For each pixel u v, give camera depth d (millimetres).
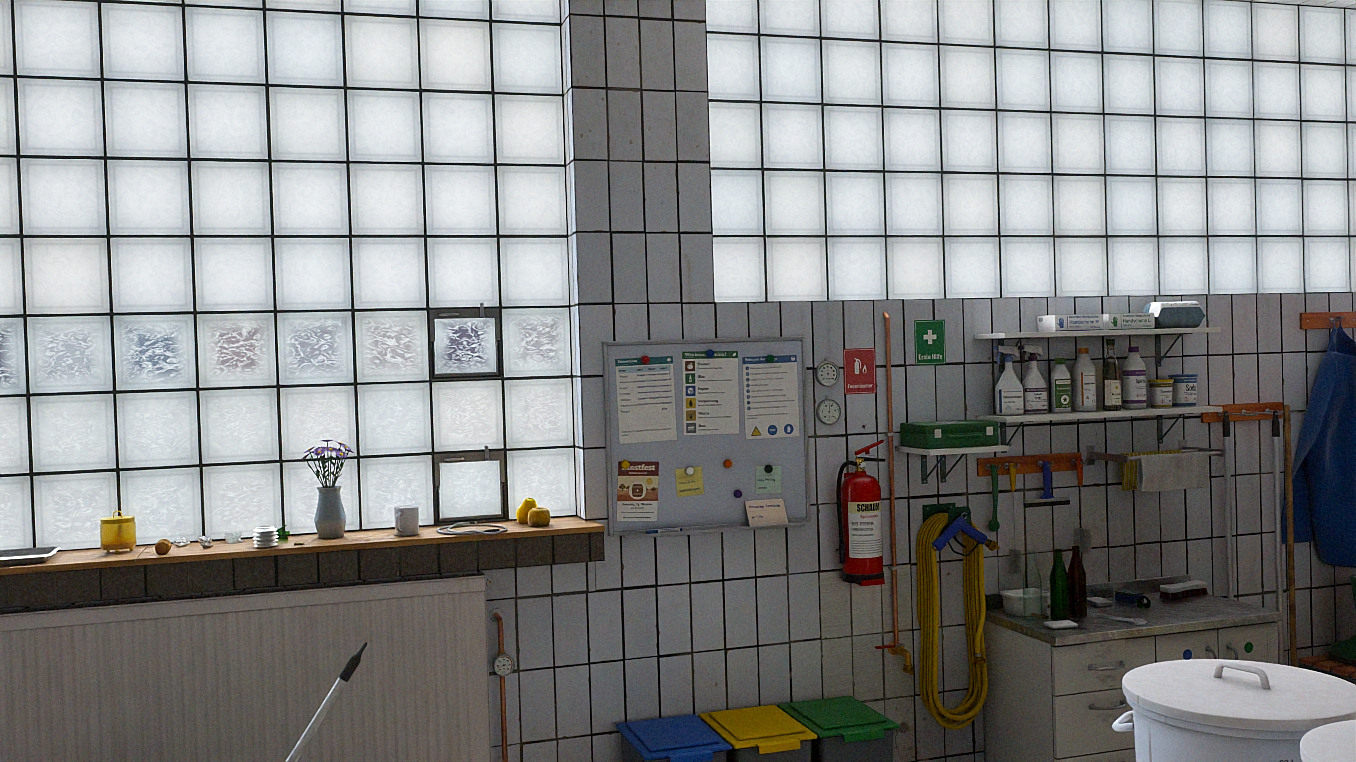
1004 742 4569
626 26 4271
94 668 3680
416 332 4198
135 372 3939
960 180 4808
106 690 3690
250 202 4036
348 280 4131
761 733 3979
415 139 4190
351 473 4138
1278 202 5259
